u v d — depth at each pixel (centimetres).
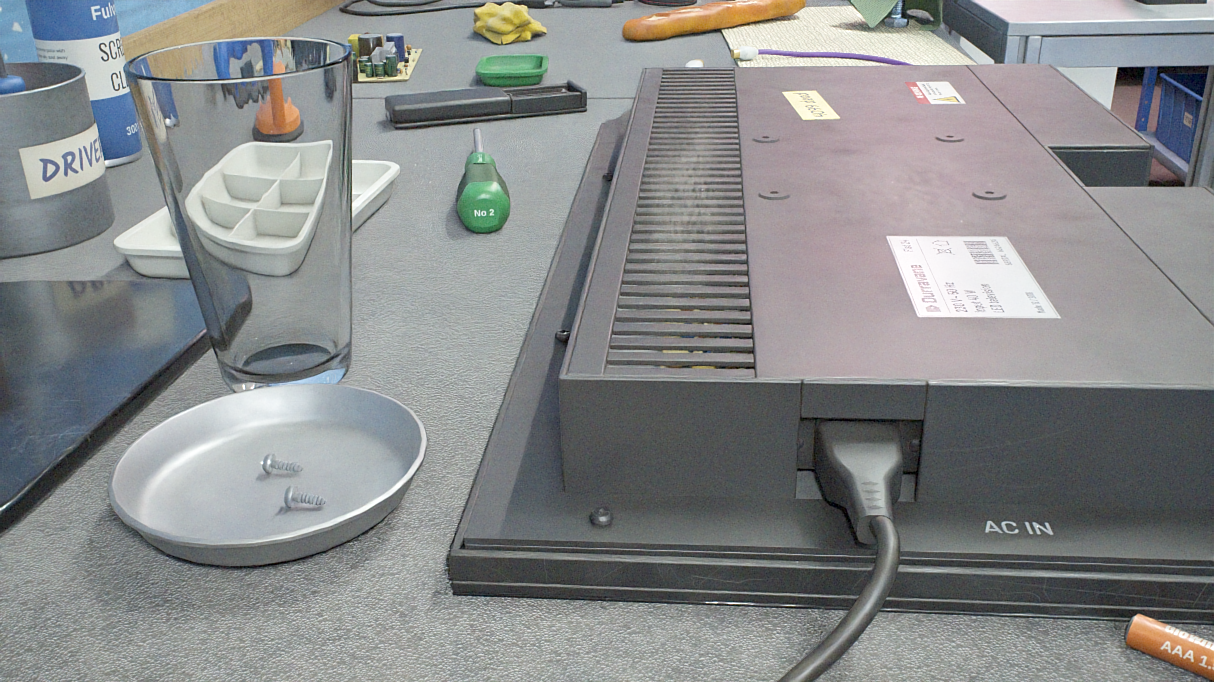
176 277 64.0
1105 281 44.1
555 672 34.5
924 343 39.5
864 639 35.6
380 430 45.8
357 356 54.8
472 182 69.8
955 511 38.1
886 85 74.9
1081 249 47.2
